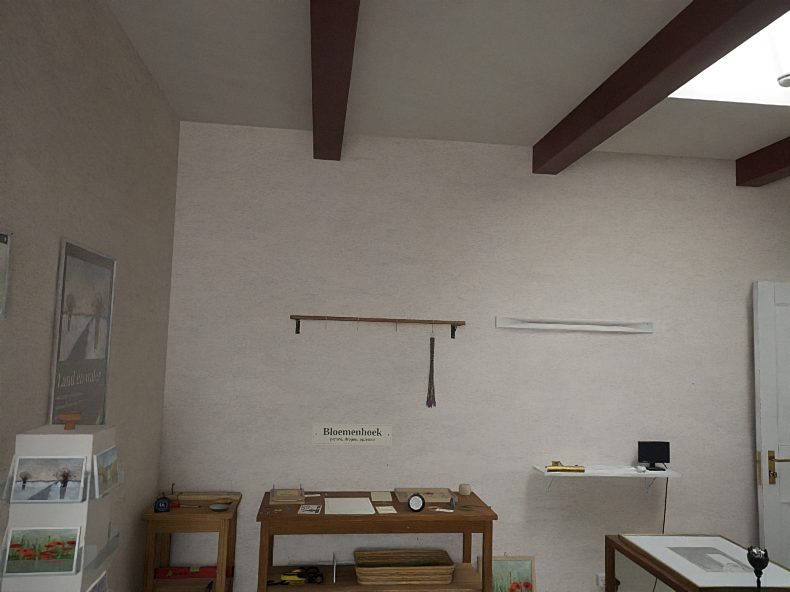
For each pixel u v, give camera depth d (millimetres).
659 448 3697
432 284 3696
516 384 3713
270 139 3642
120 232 2597
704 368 3871
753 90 3110
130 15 2439
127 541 2894
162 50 2721
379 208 3692
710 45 2198
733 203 3984
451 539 3592
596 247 3845
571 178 3860
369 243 3667
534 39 2522
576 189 3858
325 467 3534
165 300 3397
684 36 2266
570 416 3739
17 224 1726
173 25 2502
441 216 3736
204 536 3423
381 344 3629
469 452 3645
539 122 3434
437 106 3246
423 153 3752
